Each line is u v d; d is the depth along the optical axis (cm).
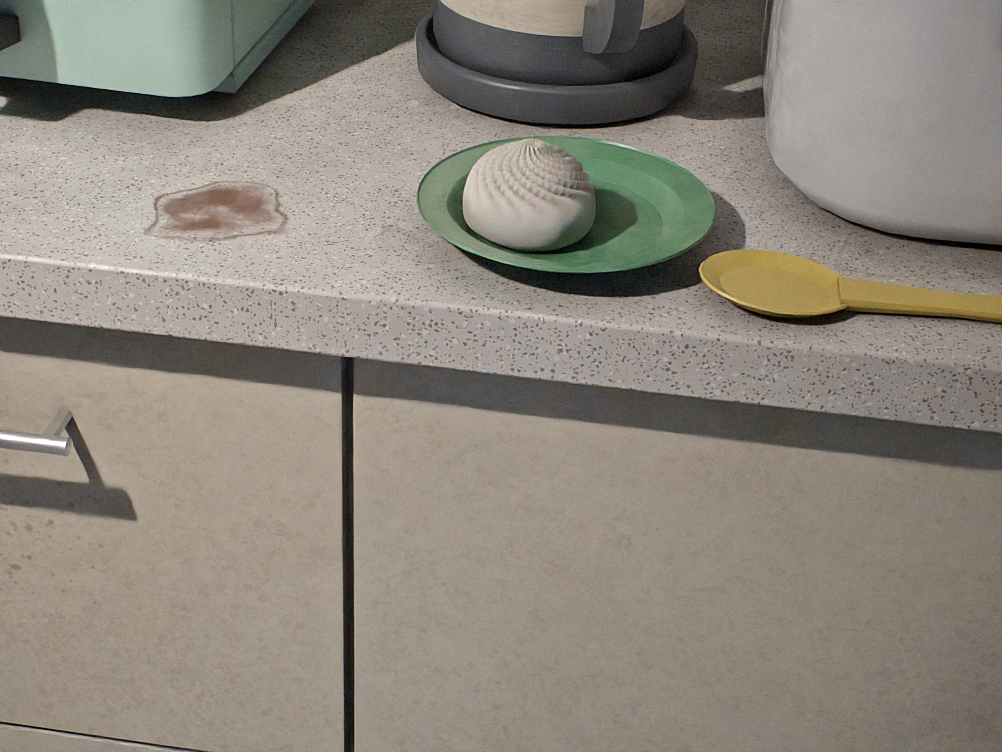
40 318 97.9
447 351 94.9
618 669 107.3
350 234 99.9
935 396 91.7
